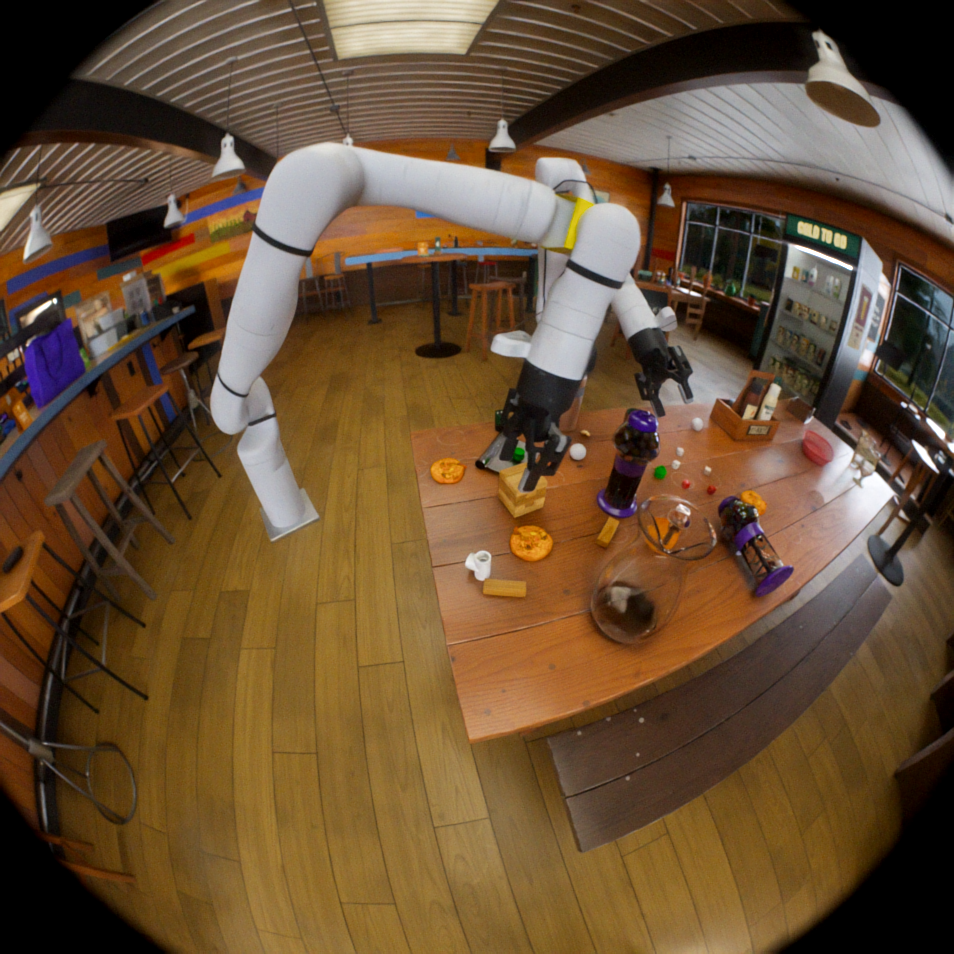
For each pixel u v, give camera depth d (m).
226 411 0.479
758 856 0.356
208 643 1.123
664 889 0.405
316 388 3.020
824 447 0.982
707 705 0.610
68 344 0.946
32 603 0.417
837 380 1.636
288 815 0.658
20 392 1.409
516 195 0.263
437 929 0.382
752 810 0.537
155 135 0.952
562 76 1.829
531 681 0.463
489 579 0.596
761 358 2.232
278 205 0.236
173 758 0.681
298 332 4.744
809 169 1.606
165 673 0.958
